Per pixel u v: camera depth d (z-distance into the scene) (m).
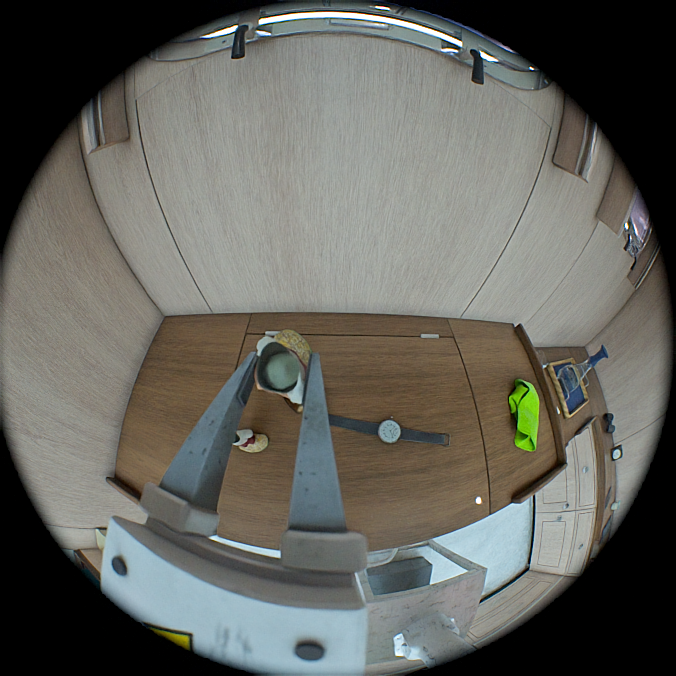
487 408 0.302
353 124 0.140
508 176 0.148
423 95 0.089
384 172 0.194
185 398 0.300
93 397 0.178
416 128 0.133
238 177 0.191
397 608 0.144
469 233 0.253
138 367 0.323
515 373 0.345
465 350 0.381
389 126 0.138
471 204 0.210
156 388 0.302
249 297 0.390
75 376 0.139
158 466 0.216
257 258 0.312
